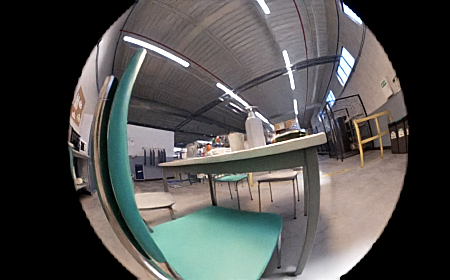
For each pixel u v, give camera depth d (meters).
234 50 2.962
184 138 13.814
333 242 0.223
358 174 0.876
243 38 2.461
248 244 0.192
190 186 2.857
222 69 3.885
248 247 0.179
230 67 3.798
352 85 1.859
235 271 0.093
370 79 0.768
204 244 0.191
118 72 1.596
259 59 3.484
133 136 3.209
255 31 2.170
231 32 2.175
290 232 0.555
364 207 0.268
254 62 3.622
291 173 1.049
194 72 3.663
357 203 0.393
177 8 0.762
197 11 1.147
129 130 3.038
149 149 3.883
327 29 1.227
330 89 3.956
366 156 1.310
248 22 1.793
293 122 3.265
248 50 3.017
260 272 0.083
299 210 0.852
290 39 2.338
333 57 1.673
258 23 1.820
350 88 2.071
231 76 4.414
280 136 0.394
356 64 1.069
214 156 0.418
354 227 0.193
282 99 6.941
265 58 3.401
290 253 0.328
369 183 0.470
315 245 0.297
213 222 0.331
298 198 1.080
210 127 11.097
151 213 0.863
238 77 4.510
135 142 3.270
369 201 0.263
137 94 3.444
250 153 0.331
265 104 7.624
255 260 0.125
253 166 0.362
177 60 2.057
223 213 0.413
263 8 0.916
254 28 2.048
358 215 0.260
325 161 3.082
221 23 1.778
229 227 0.293
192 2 0.763
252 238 0.218
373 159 0.879
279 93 6.214
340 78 2.568
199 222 0.325
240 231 0.263
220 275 0.079
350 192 0.639
